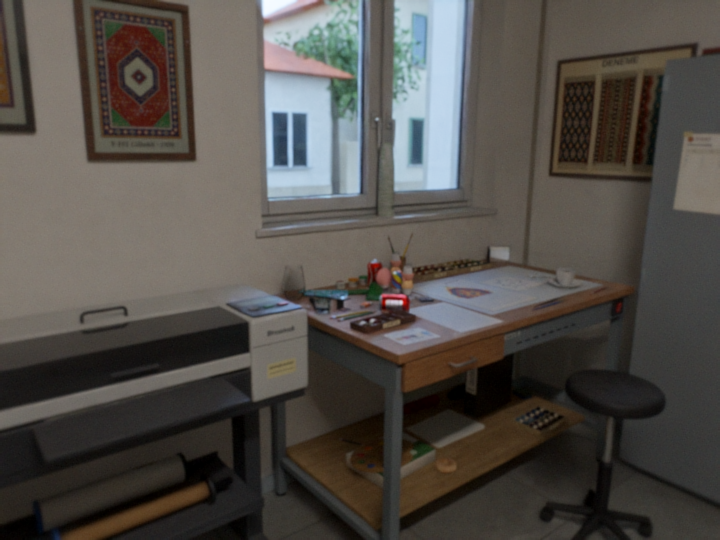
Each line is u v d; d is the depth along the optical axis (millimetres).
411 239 2675
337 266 2426
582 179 3019
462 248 2916
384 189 2568
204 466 2012
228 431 2227
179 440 2101
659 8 2615
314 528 2164
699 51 2507
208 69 1930
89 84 1694
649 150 2712
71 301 1784
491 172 2996
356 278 2400
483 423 2595
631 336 2912
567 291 2361
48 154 1675
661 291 2343
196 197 1981
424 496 2045
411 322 1913
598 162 2920
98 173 1769
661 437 2418
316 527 2169
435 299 2210
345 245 2433
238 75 2000
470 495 2381
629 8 2720
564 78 3017
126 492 1763
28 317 1629
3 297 1666
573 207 3081
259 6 2133
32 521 1635
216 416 1612
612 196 2901
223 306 1766
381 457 2196
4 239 1642
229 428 2228
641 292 2410
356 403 2635
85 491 1709
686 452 2343
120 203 1826
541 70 3071
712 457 2265
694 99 2158
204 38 1903
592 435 2895
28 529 1672
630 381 2040
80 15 1648
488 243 3043
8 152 1611
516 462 2637
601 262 2992
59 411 1338
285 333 1699
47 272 1727
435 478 2158
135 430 1295
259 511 1965
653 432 2443
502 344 1923
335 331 1851
